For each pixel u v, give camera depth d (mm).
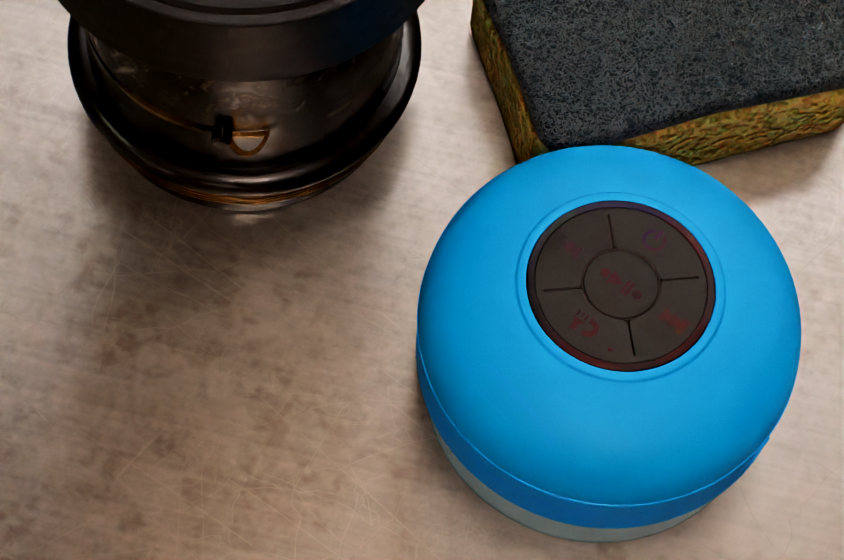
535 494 489
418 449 524
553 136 533
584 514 492
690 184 502
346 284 542
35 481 514
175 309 536
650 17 547
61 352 529
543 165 504
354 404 528
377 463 521
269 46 465
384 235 548
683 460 478
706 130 548
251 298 539
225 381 528
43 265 539
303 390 529
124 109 527
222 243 545
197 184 529
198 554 509
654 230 493
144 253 542
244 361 531
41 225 544
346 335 536
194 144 521
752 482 525
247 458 520
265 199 538
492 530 516
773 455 528
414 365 533
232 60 469
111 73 520
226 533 512
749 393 483
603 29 545
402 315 539
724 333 484
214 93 500
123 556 508
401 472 521
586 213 494
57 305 535
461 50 574
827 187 562
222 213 548
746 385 482
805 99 549
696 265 490
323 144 529
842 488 526
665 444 476
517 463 482
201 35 461
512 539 515
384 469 521
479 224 496
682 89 539
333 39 470
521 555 513
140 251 542
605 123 534
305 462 520
